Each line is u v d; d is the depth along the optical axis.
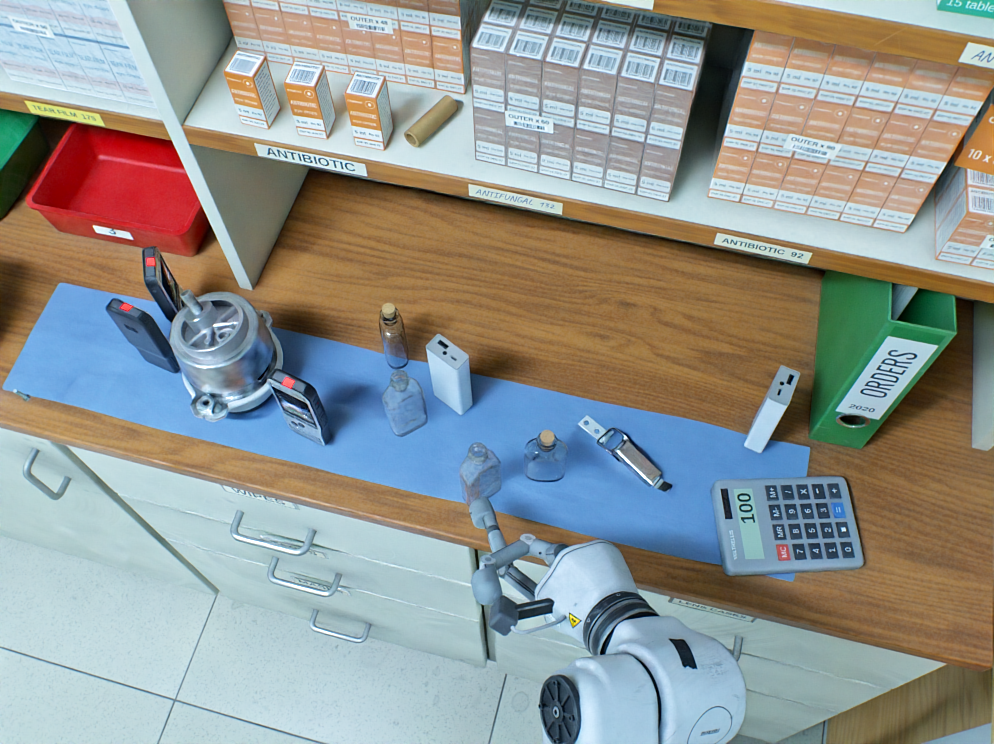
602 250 1.137
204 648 1.778
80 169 1.187
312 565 1.294
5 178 1.151
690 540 0.958
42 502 1.407
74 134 1.165
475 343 1.076
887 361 0.845
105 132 1.179
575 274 1.120
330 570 1.292
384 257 1.137
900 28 0.580
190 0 0.832
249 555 1.344
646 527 0.965
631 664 0.616
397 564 1.166
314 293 1.113
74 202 1.181
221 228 1.008
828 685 1.148
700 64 0.709
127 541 1.495
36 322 1.096
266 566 1.383
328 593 1.281
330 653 1.771
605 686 0.592
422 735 1.697
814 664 1.079
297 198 1.183
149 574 1.715
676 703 0.603
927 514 0.968
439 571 1.142
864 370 0.867
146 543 1.468
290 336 1.080
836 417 0.956
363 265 1.131
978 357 1.040
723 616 1.002
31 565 1.861
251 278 1.102
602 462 1.000
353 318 1.095
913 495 0.978
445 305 1.102
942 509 0.970
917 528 0.960
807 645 1.018
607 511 0.974
